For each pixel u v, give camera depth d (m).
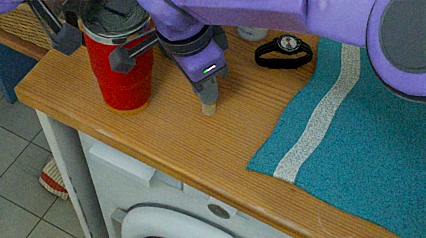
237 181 0.768
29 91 0.842
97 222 1.344
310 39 0.929
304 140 0.806
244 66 0.889
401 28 0.341
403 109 0.846
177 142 0.800
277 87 0.867
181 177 0.787
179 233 0.994
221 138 0.807
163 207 1.076
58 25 0.580
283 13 0.445
